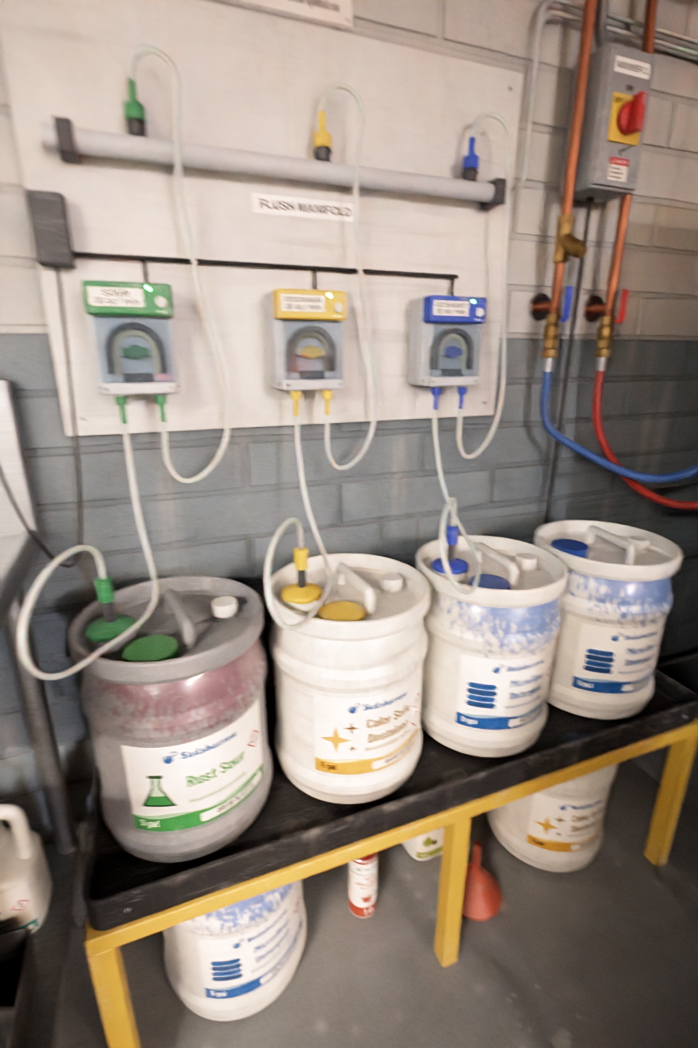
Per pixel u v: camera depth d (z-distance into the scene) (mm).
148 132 814
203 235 884
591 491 1414
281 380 936
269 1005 988
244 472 1047
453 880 973
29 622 906
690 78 1148
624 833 1342
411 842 1263
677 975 1035
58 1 733
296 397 945
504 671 939
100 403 902
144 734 710
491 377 1174
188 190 857
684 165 1210
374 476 1157
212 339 900
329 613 829
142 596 916
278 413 1021
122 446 950
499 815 1289
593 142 1019
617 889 1201
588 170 1037
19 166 779
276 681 924
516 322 1170
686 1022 962
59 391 876
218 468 1023
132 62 753
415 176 937
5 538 881
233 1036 943
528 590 888
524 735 995
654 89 1125
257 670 817
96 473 944
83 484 942
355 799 895
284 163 853
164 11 778
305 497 972
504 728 981
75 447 871
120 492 969
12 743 1035
